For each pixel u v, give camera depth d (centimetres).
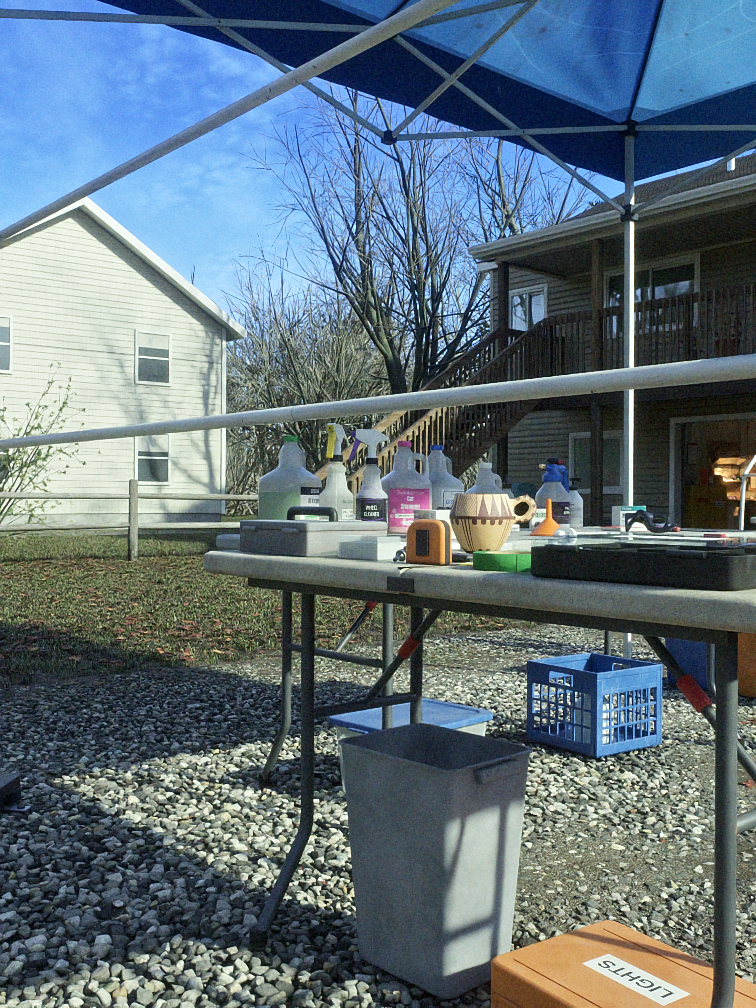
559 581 130.9
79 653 568.4
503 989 155.5
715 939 129.0
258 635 634.7
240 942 194.6
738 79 420.2
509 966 155.9
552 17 381.4
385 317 2637.3
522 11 318.2
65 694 433.1
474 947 172.0
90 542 1850.9
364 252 2542.1
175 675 485.7
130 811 272.6
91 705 415.9
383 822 177.1
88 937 194.2
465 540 185.2
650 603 119.3
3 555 1443.2
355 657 264.8
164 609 804.0
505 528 184.5
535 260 1730.9
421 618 215.7
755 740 357.4
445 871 167.3
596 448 1580.3
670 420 1680.9
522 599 134.5
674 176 2269.7
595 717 329.2
